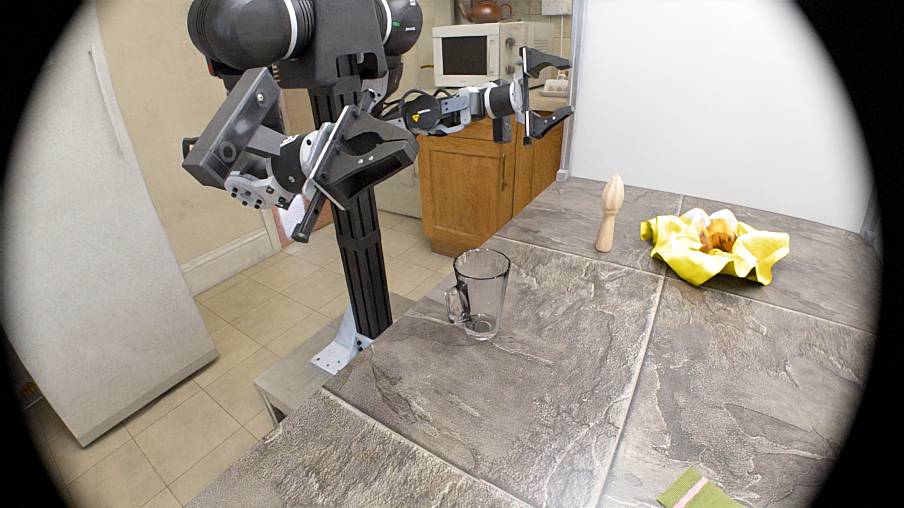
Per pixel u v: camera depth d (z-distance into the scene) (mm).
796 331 540
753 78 815
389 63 701
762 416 421
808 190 846
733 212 923
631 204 985
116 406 1241
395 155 305
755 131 864
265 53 456
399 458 416
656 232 787
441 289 693
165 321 1338
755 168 900
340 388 506
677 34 866
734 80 841
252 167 378
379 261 795
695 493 352
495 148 1683
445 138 1807
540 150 1574
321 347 957
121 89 1500
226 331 1762
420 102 732
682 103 933
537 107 1459
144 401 1328
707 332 558
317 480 396
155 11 1505
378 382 513
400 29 639
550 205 1001
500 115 701
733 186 949
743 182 931
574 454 408
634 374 500
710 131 924
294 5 470
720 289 649
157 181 1745
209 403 1393
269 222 2318
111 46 1406
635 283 680
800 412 416
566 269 731
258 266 2277
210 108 1861
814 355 493
